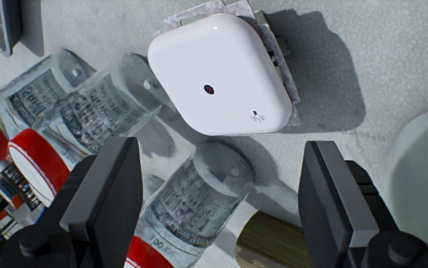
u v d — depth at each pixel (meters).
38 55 0.332
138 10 0.219
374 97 0.166
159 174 0.333
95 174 0.075
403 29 0.138
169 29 0.175
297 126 0.205
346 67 0.165
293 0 0.160
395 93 0.158
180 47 0.159
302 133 0.206
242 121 0.171
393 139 0.173
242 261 0.269
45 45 0.312
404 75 0.150
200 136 0.262
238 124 0.174
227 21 0.141
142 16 0.220
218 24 0.142
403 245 0.052
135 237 0.197
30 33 0.316
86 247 0.060
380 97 0.164
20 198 2.798
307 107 0.193
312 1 0.155
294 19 0.165
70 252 0.053
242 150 0.246
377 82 0.160
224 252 0.361
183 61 0.164
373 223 0.061
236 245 0.258
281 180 0.242
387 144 0.177
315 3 0.154
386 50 0.148
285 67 0.152
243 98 0.160
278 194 0.253
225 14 0.144
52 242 0.054
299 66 0.180
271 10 0.169
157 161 0.320
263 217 0.273
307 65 0.177
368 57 0.155
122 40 0.245
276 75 0.150
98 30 0.254
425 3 0.126
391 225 0.066
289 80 0.155
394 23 0.139
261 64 0.145
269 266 0.251
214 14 0.155
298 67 0.181
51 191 0.189
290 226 0.264
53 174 0.186
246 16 0.147
